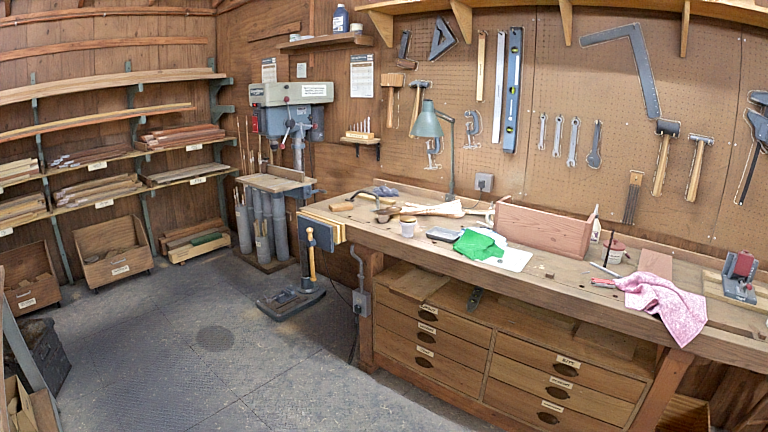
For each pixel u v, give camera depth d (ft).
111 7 7.665
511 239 4.949
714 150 3.799
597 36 4.375
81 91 7.240
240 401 5.540
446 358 5.212
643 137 4.406
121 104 8.801
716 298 3.300
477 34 5.531
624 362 3.688
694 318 3.008
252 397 5.659
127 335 6.771
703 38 3.492
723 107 3.576
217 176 11.830
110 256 8.788
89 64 7.724
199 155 11.242
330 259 9.484
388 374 6.399
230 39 10.072
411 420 5.379
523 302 4.867
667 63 3.918
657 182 4.297
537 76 5.141
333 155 8.434
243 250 10.574
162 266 9.900
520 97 5.401
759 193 3.478
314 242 5.727
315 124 7.367
